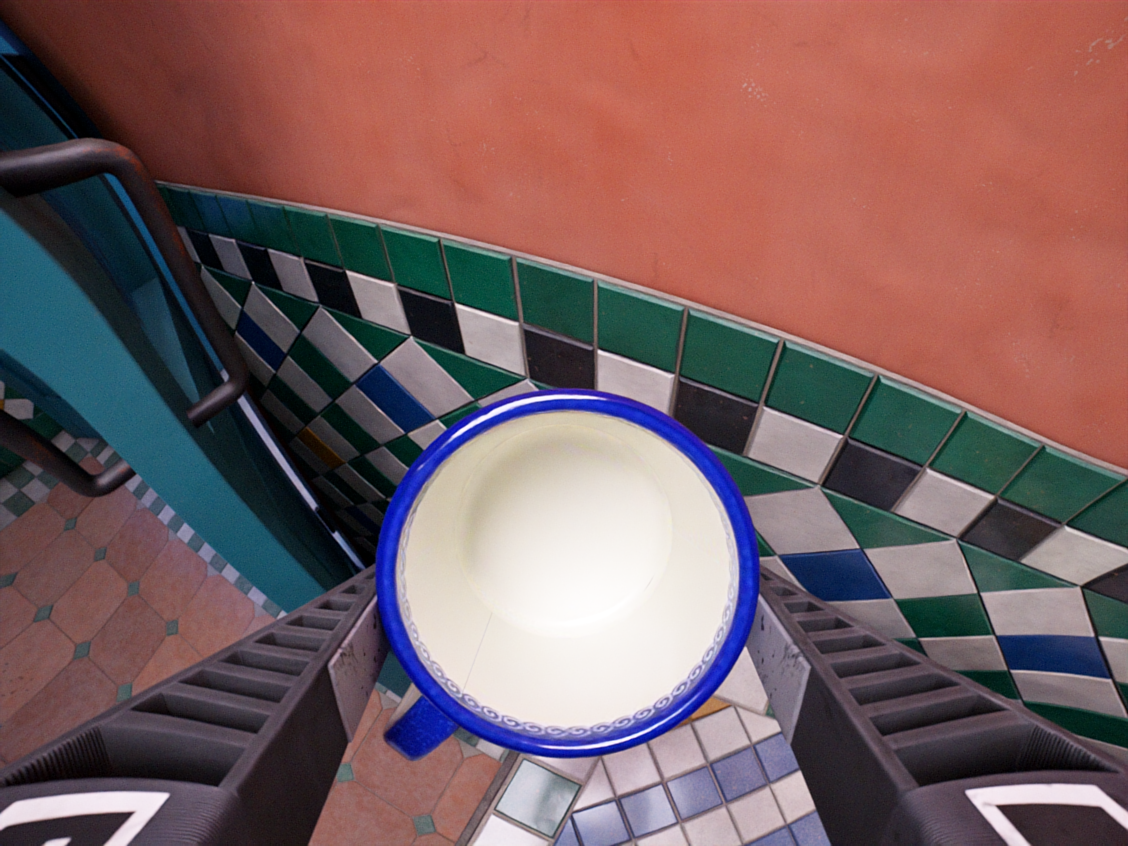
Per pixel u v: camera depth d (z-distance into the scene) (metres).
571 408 0.122
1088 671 0.337
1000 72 0.144
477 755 1.016
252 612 1.185
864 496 0.323
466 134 0.268
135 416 0.236
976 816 0.053
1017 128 0.152
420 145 0.286
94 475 0.266
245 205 0.390
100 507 1.346
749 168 0.220
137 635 1.123
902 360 0.251
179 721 0.068
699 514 0.153
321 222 0.364
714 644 0.127
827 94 0.179
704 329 0.289
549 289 0.320
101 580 1.207
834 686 0.085
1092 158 0.148
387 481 0.687
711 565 0.146
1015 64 0.141
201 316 0.265
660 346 0.313
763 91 0.191
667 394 0.339
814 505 0.352
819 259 0.236
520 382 0.401
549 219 0.290
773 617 0.114
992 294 0.201
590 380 0.363
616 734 0.121
